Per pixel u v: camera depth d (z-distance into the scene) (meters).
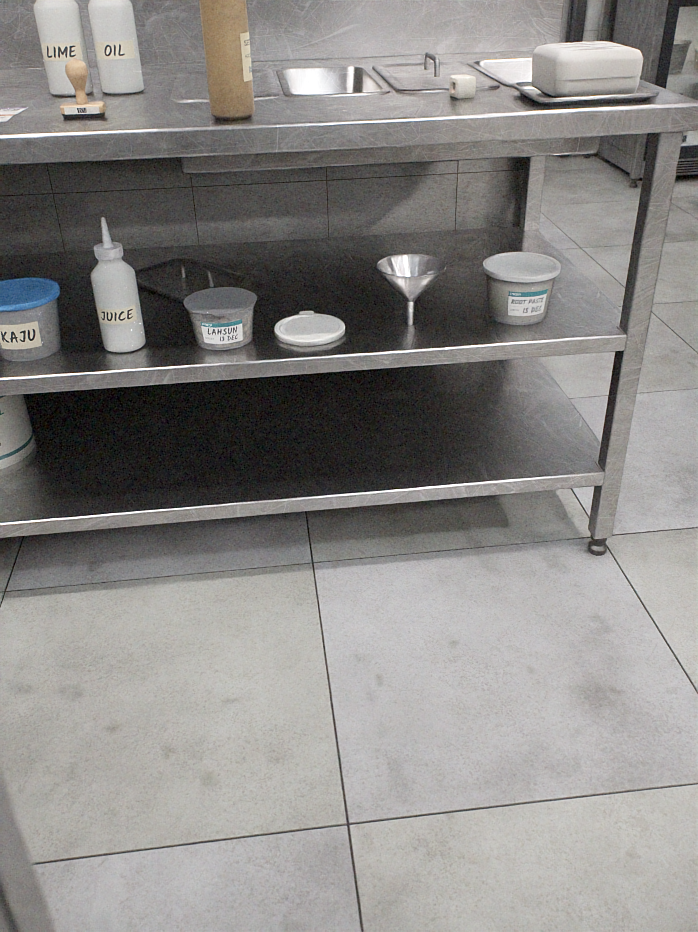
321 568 1.721
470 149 1.473
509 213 2.037
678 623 1.567
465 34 1.797
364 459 1.689
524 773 1.298
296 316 1.560
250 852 1.198
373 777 1.298
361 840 1.210
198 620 1.600
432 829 1.222
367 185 1.962
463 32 1.794
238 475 1.649
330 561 1.743
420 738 1.357
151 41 1.734
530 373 1.995
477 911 1.121
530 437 1.747
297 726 1.383
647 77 3.840
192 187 1.919
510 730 1.367
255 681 1.467
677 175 4.261
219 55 1.198
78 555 1.775
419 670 1.481
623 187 4.100
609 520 1.691
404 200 1.990
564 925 1.104
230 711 1.412
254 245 1.944
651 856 1.182
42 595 1.670
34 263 1.867
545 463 1.662
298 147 1.240
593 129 1.277
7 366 1.427
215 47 1.194
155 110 1.329
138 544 1.802
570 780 1.287
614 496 1.661
